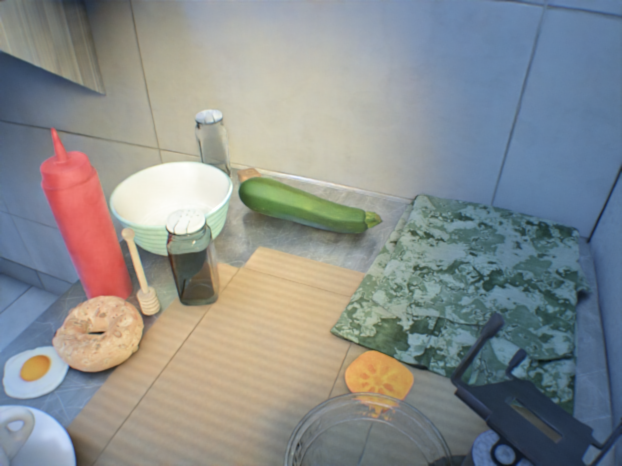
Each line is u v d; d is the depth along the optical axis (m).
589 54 0.496
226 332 0.472
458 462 0.334
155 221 0.605
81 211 0.422
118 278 0.489
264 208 0.607
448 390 0.416
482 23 0.523
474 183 0.651
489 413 0.220
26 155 1.017
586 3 0.466
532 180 0.615
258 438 0.380
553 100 0.543
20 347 0.454
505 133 0.591
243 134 0.753
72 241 0.440
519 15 0.502
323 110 0.673
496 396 0.268
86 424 0.386
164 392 0.414
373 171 0.703
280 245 0.588
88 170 0.418
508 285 0.513
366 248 0.583
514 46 0.524
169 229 0.441
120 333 0.431
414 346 0.449
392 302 0.493
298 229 0.615
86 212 0.425
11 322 1.287
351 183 0.732
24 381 0.417
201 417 0.395
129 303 0.472
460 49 0.550
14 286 1.408
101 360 0.417
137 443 0.374
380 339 0.459
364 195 0.681
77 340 0.428
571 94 0.530
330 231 0.611
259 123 0.729
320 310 0.497
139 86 0.773
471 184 0.654
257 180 0.612
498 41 0.528
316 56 0.627
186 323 0.481
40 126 0.936
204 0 0.635
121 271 0.491
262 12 0.616
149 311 0.492
